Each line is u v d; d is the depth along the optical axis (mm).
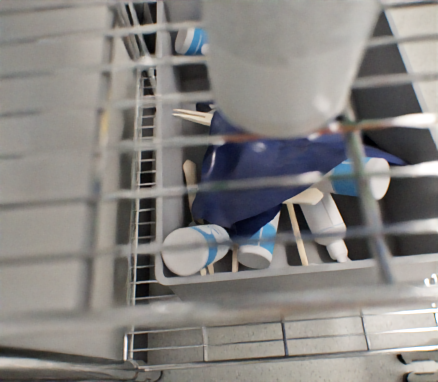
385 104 524
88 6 193
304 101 129
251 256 481
